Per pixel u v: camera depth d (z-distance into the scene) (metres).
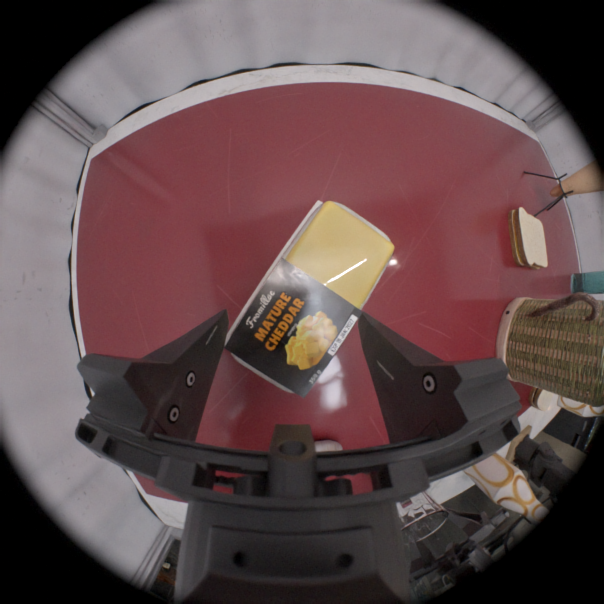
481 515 0.110
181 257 0.272
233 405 0.272
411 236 0.274
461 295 0.275
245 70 0.339
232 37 0.184
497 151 0.277
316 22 0.162
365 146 0.274
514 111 0.271
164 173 0.272
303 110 0.274
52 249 0.223
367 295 0.122
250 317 0.117
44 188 0.173
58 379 0.204
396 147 0.275
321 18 0.152
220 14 0.120
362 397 0.273
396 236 0.274
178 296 0.272
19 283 0.145
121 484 0.239
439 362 0.072
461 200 0.275
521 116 0.267
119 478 0.246
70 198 0.251
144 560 0.133
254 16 0.138
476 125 0.277
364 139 0.274
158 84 0.229
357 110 0.275
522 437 0.259
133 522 0.203
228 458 0.052
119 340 0.271
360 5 0.114
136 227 0.272
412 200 0.275
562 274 0.278
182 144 0.272
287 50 0.240
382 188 0.274
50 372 0.189
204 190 0.273
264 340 0.117
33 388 0.142
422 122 0.275
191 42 0.165
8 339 0.114
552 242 0.278
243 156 0.273
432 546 0.504
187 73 0.241
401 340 0.091
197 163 0.273
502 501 0.133
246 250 0.273
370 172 0.274
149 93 0.245
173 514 0.271
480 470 0.219
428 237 0.275
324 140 0.274
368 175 0.274
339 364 0.273
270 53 0.242
